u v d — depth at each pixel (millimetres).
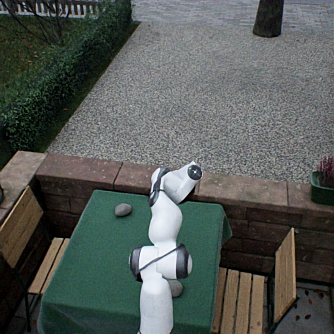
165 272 1304
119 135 4352
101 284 1952
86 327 1933
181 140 4268
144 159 4003
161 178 1595
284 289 1879
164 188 1629
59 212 2929
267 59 5958
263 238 2661
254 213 2549
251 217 2579
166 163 3949
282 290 1903
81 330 1957
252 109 4782
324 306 2673
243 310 2160
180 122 4558
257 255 2793
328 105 4849
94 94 5110
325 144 4193
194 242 2163
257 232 2638
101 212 2349
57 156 2828
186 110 4773
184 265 1297
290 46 6362
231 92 5130
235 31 6922
